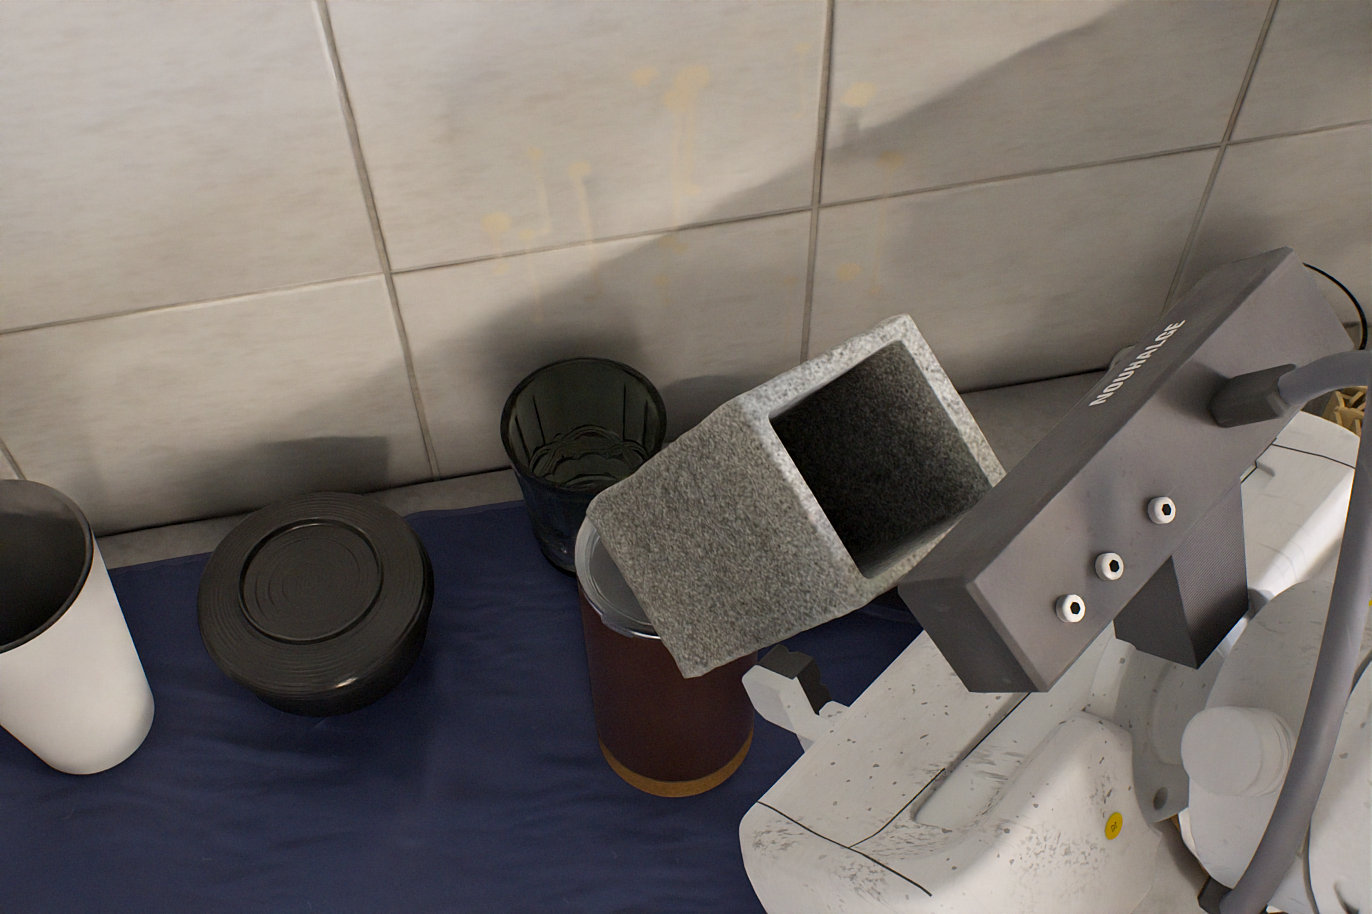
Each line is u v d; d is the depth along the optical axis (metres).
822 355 0.449
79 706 0.729
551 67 0.673
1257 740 0.334
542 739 0.798
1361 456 0.315
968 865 0.354
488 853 0.765
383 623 0.766
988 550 0.325
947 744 0.397
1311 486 0.423
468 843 0.768
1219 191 0.819
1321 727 0.314
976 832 0.360
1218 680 0.360
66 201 0.683
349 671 0.753
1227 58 0.743
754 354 0.856
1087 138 0.769
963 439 0.460
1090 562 0.334
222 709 0.811
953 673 0.416
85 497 0.849
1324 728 0.314
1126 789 0.378
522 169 0.717
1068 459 0.342
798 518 0.434
